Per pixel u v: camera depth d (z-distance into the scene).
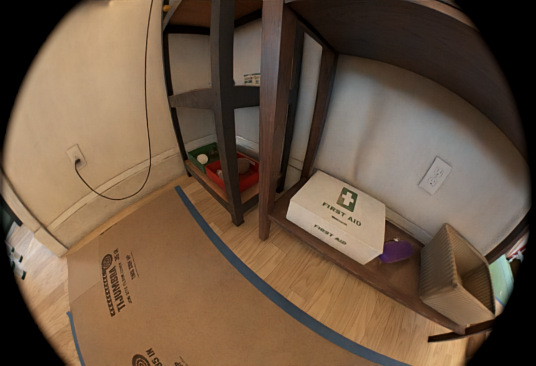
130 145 0.476
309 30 0.152
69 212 0.251
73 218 0.273
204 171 0.631
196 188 0.722
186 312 0.278
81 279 0.186
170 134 0.634
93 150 0.317
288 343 0.235
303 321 0.286
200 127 0.763
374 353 0.153
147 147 0.559
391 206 0.383
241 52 0.468
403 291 0.186
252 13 0.288
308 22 0.123
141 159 0.558
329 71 0.275
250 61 0.474
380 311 0.263
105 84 0.234
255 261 0.444
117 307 0.200
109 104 0.298
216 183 0.578
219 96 0.239
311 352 0.207
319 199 0.335
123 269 0.317
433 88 0.132
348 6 0.057
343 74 0.298
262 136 0.249
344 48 0.193
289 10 0.093
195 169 0.676
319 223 0.306
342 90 0.331
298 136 0.542
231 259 0.443
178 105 0.425
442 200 0.221
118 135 0.402
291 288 0.373
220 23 0.133
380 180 0.383
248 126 0.712
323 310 0.308
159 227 0.504
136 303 0.244
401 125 0.257
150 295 0.285
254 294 0.355
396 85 0.210
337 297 0.336
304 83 0.400
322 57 0.260
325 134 0.457
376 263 0.264
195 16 0.251
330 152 0.479
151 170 0.623
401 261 0.252
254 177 0.567
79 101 0.167
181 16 0.221
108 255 0.332
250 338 0.246
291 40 0.134
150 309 0.248
